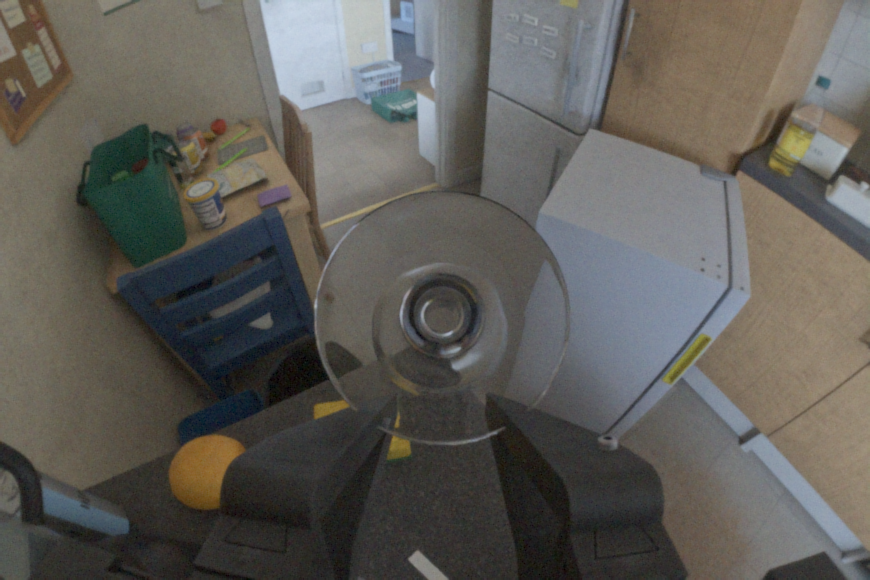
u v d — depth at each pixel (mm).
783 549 871
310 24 2789
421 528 341
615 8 991
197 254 715
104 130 1163
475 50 1781
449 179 2269
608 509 59
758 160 830
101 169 873
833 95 854
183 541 288
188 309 806
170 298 1407
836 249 683
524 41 1305
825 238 703
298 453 76
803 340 832
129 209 762
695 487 1084
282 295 975
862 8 650
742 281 609
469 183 2337
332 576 71
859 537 712
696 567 904
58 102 814
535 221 1749
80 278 724
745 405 1078
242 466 68
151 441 758
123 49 1032
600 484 62
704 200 785
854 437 720
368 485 104
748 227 901
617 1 973
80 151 915
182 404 1063
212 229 938
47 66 748
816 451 844
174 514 341
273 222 782
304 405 436
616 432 1092
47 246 616
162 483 363
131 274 674
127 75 1096
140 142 951
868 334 649
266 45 1296
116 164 942
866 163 835
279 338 1091
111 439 600
